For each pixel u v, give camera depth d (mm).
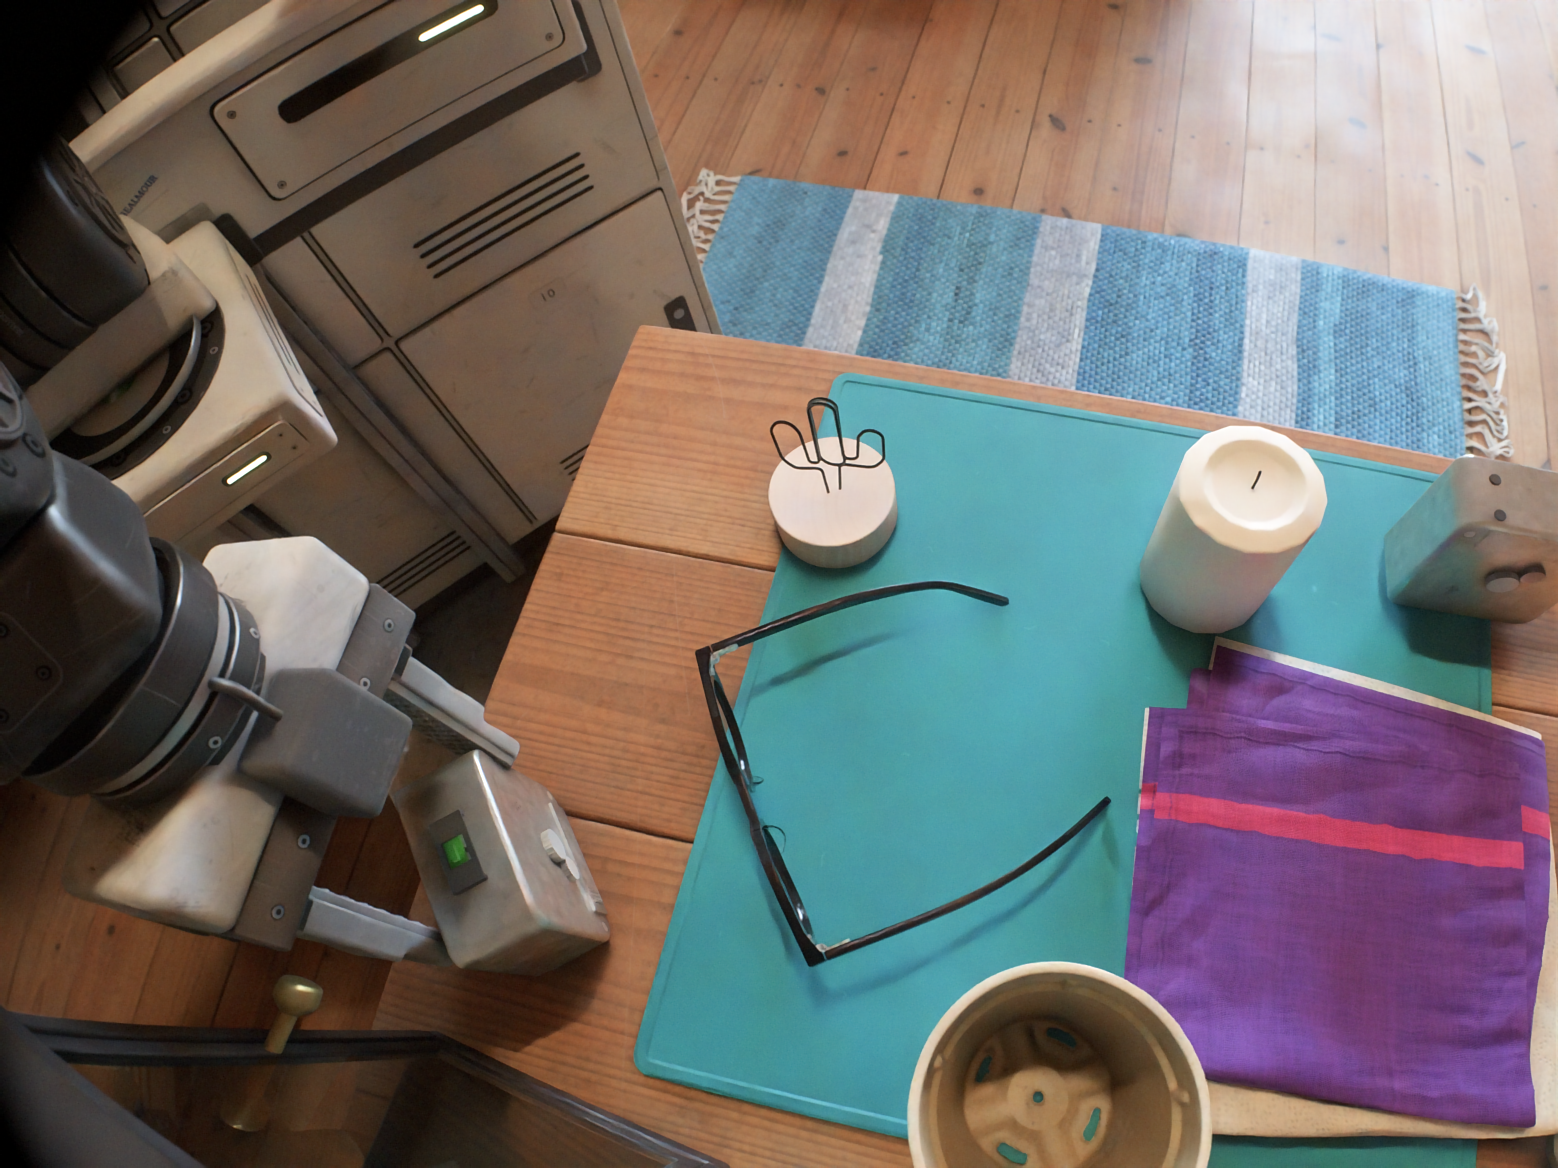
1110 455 454
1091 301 1318
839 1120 348
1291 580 428
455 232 657
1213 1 1598
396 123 510
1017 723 405
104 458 406
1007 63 1528
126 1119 150
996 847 385
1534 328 1309
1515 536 347
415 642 939
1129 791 393
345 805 235
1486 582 380
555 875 342
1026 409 465
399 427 735
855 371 477
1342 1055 335
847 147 1452
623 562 438
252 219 496
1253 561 349
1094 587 428
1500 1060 333
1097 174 1422
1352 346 1286
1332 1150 340
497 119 557
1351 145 1452
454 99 522
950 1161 290
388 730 248
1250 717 395
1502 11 1613
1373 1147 340
